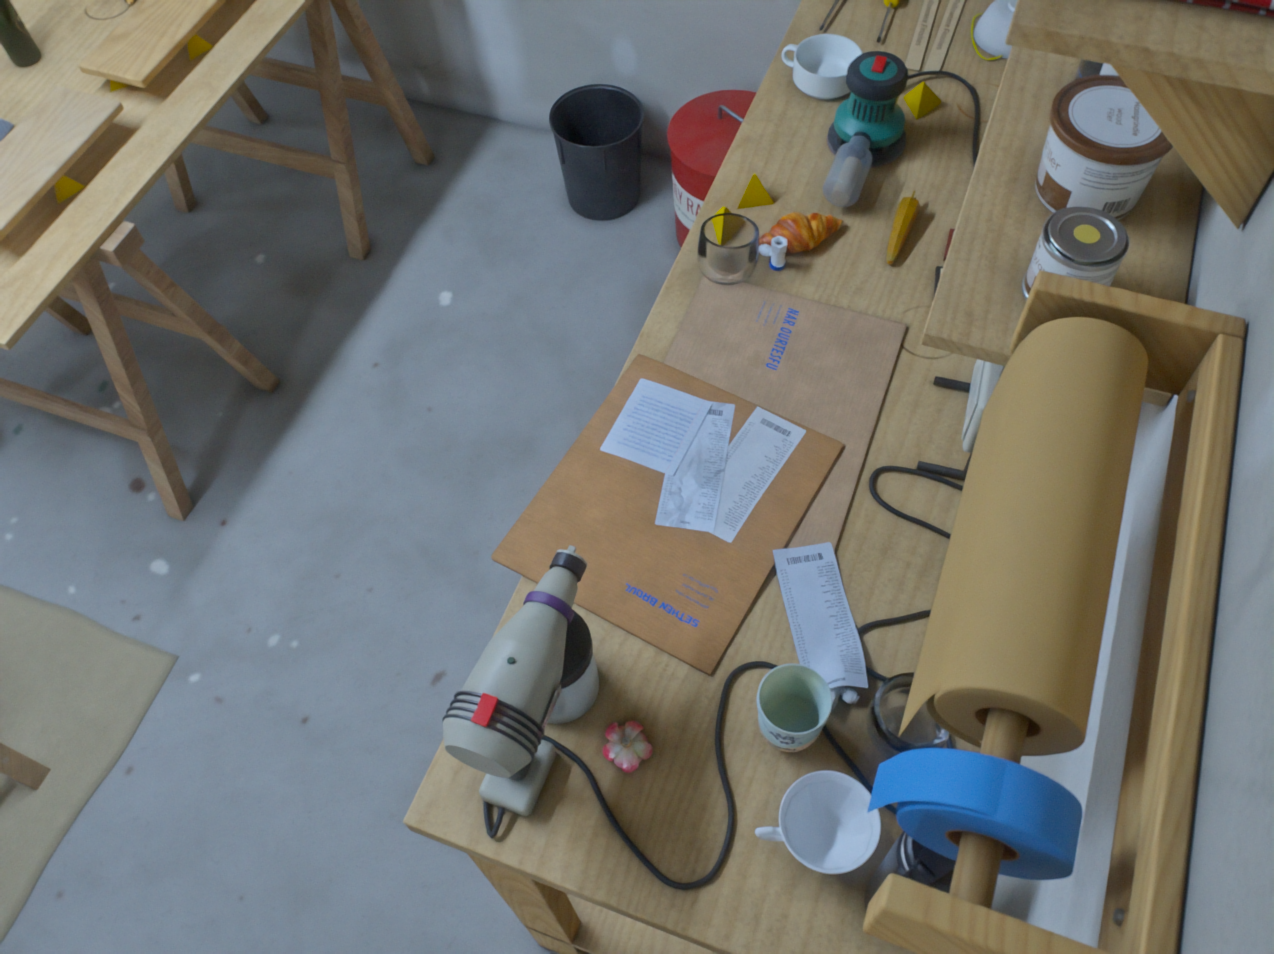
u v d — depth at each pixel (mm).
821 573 1285
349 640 2244
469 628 2249
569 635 1120
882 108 1599
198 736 2144
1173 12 702
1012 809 580
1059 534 674
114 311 2029
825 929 1079
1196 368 798
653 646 1248
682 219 2682
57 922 1965
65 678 2220
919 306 1508
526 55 2869
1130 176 979
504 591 2292
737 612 1263
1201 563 665
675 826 1138
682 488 1351
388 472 2465
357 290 2769
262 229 2899
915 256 1559
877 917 587
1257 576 602
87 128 1918
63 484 2480
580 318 2691
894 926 589
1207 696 624
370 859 2005
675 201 2680
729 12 2537
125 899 1982
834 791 1113
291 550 2364
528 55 2867
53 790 2095
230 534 2392
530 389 2578
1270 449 643
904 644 1239
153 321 2429
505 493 2424
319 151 3058
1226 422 720
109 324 2026
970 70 1774
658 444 1388
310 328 2706
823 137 1701
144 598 2314
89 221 1889
